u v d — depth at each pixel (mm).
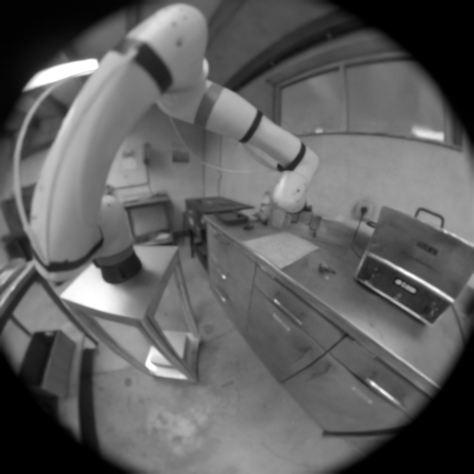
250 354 859
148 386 540
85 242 159
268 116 1019
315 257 529
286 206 416
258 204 1375
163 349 326
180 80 136
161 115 1615
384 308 251
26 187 578
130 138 1540
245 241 637
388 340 165
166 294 1374
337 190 694
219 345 924
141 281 356
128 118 113
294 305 439
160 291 368
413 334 142
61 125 696
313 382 361
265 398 548
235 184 1652
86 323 278
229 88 1150
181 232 2701
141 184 1926
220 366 766
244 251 626
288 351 491
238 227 811
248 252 600
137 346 793
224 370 739
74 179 100
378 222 285
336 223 731
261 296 609
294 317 392
